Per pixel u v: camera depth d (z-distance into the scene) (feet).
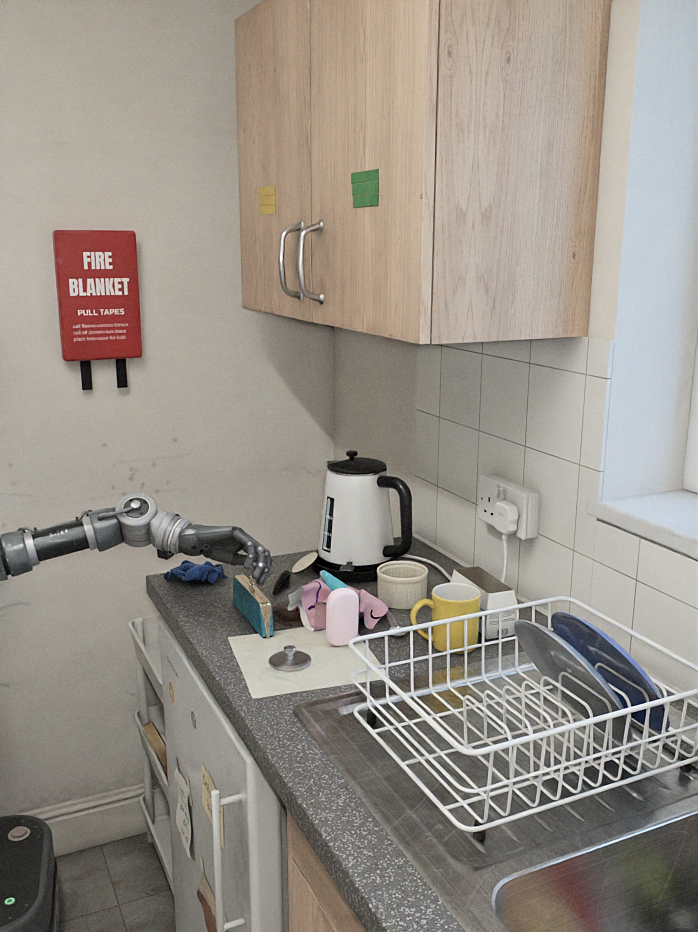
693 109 4.376
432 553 6.220
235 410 7.395
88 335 6.622
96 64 6.346
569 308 4.579
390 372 6.742
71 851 7.616
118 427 7.011
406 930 2.814
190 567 5.681
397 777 3.640
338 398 7.666
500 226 4.291
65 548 4.693
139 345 6.801
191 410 7.233
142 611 7.452
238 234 7.066
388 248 4.439
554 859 3.130
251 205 6.179
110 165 6.541
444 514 6.171
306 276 5.425
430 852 3.162
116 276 6.611
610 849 3.231
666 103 4.298
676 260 4.551
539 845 3.232
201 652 4.713
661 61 4.230
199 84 6.678
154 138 6.629
